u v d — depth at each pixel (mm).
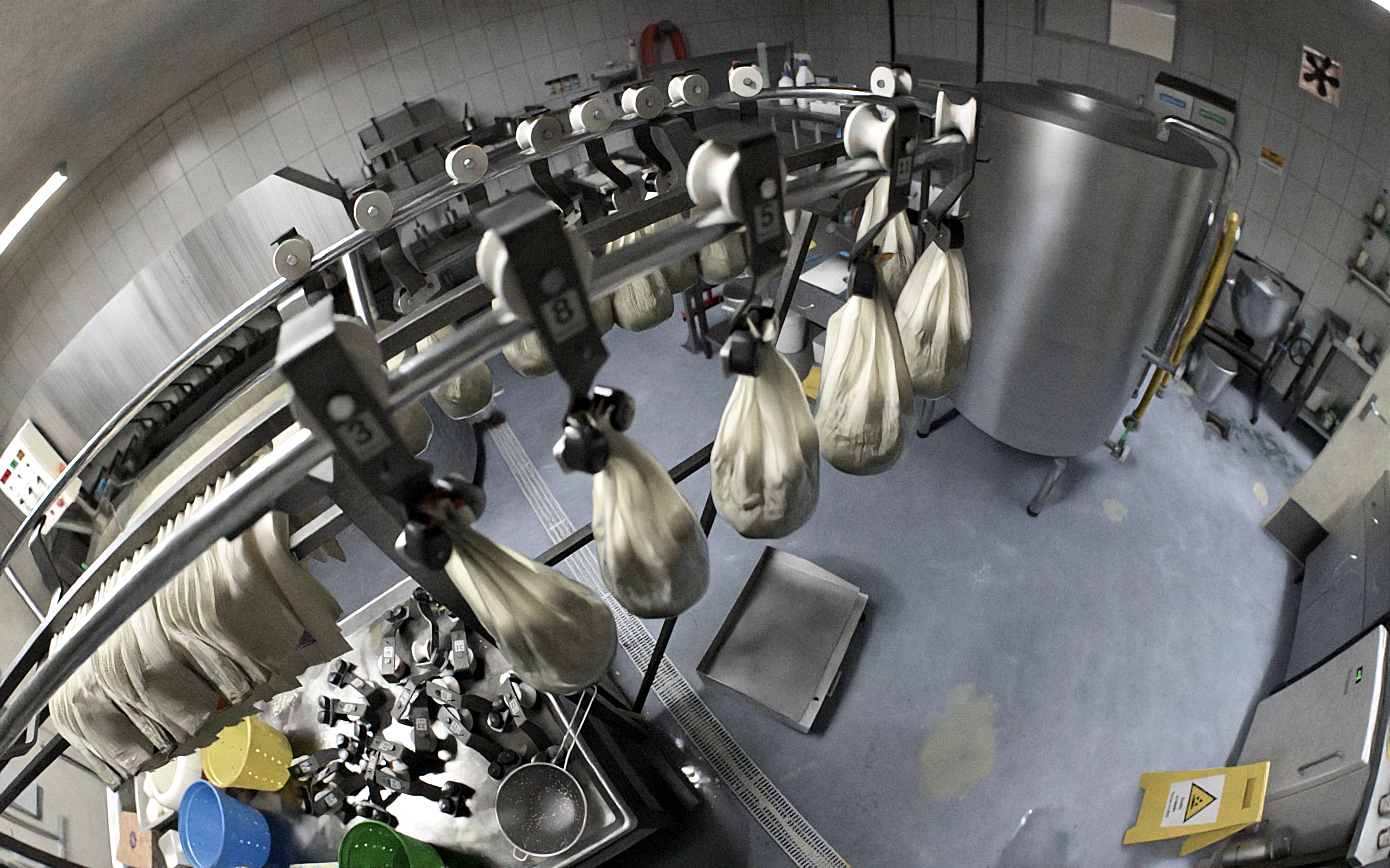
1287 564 1323
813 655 1632
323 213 1542
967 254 1642
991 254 1489
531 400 3155
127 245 1734
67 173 882
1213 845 723
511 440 2921
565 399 3102
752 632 1734
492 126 3124
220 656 365
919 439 2440
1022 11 2376
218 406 2529
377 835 712
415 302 725
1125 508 1888
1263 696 1008
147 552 374
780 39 4087
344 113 2437
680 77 812
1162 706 1226
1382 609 462
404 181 2956
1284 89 1026
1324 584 923
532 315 292
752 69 795
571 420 396
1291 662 923
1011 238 1367
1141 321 1229
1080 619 1607
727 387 2939
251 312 555
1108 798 1080
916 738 1480
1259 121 1338
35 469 808
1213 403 2161
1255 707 1000
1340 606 739
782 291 913
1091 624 1576
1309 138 1039
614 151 3922
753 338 444
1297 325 1521
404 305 706
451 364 291
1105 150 930
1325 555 1002
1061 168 1069
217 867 504
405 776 872
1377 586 536
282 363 204
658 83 2061
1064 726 1339
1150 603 1538
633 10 3190
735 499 588
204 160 1906
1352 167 814
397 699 989
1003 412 1775
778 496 562
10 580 755
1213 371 2047
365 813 782
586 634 488
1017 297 1462
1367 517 740
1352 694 434
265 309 2772
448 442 2346
